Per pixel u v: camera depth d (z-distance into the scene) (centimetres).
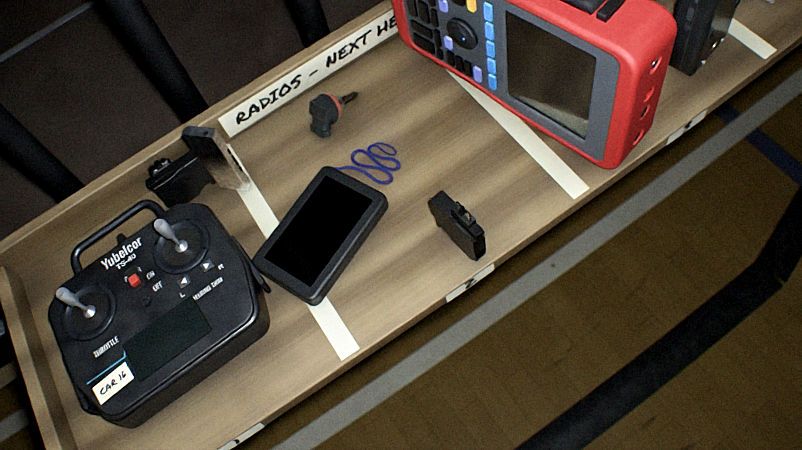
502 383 142.5
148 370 52.8
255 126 69.6
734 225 149.5
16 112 102.3
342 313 56.9
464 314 152.4
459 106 65.7
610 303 146.6
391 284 57.4
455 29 59.7
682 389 133.8
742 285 141.4
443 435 139.4
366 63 71.0
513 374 143.0
